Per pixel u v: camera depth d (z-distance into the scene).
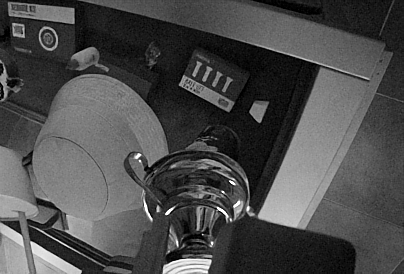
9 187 0.611
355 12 1.081
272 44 0.410
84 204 0.509
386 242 1.294
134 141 0.514
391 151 1.171
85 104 0.523
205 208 0.244
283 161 0.457
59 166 0.501
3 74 0.593
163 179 0.263
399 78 1.077
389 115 1.135
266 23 0.405
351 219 1.343
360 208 1.307
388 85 1.104
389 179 1.208
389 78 1.094
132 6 0.486
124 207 0.544
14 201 0.642
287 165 0.456
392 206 1.234
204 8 0.437
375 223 1.293
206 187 0.253
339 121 0.400
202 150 0.265
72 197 0.511
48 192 0.541
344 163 1.283
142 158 0.291
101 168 0.480
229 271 0.058
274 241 0.058
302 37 0.389
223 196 0.251
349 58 0.369
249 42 0.424
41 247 0.842
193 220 0.242
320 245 0.057
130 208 0.607
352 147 1.246
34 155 0.538
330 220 1.395
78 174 0.489
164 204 0.258
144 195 0.278
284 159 0.455
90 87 0.546
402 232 1.245
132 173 0.271
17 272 2.993
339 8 0.754
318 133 0.419
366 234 1.329
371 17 1.059
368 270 1.377
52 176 0.516
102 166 0.481
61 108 0.541
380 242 1.307
